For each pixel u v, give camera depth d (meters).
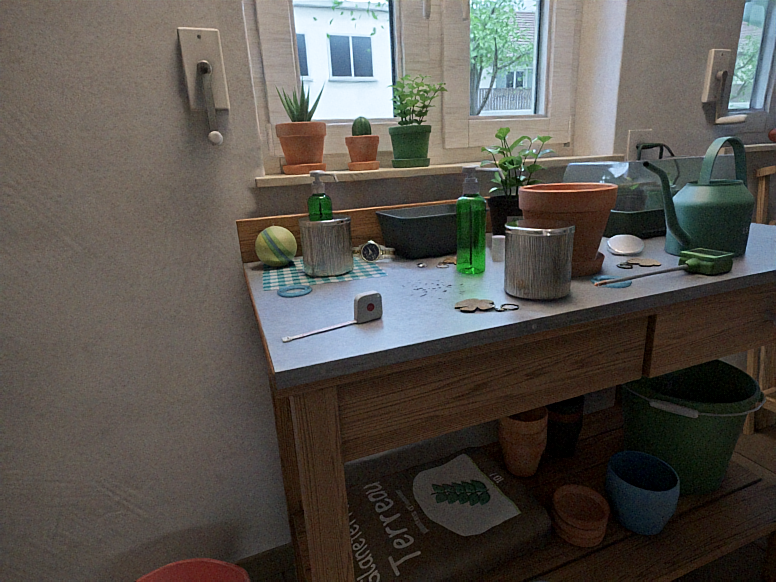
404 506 0.950
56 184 0.804
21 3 0.729
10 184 0.781
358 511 0.976
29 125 0.770
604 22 1.203
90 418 0.922
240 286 0.964
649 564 0.888
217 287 0.947
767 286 0.692
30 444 0.894
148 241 0.879
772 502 1.024
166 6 0.797
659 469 1.001
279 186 0.941
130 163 0.836
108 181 0.830
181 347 0.951
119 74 0.797
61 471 0.927
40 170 0.791
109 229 0.850
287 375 0.442
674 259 0.775
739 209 0.741
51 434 0.903
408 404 0.554
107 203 0.838
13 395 0.862
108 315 0.886
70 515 0.956
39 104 0.768
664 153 1.306
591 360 0.652
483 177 1.111
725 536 0.943
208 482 1.049
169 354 0.946
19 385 0.861
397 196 1.042
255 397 1.039
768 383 1.628
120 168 0.832
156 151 0.846
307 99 0.949
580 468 1.157
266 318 0.587
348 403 0.523
